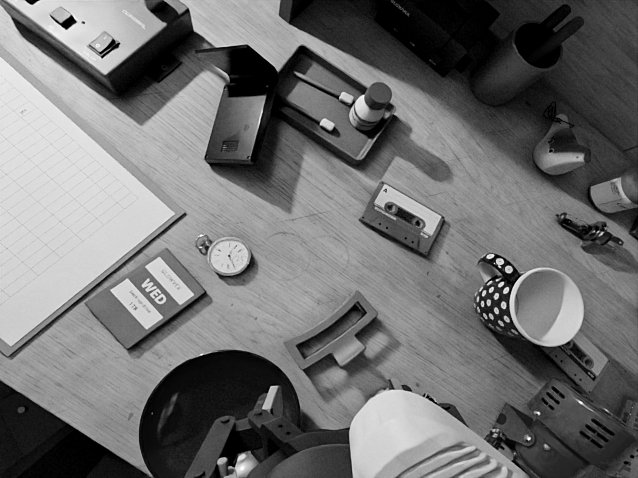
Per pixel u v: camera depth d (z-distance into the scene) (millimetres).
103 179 405
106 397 381
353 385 437
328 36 494
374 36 509
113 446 376
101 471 1000
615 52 475
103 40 384
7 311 369
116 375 386
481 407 468
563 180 544
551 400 403
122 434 380
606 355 518
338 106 478
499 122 534
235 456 209
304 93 471
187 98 442
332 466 130
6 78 398
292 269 441
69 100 413
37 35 408
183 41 448
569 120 562
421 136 503
